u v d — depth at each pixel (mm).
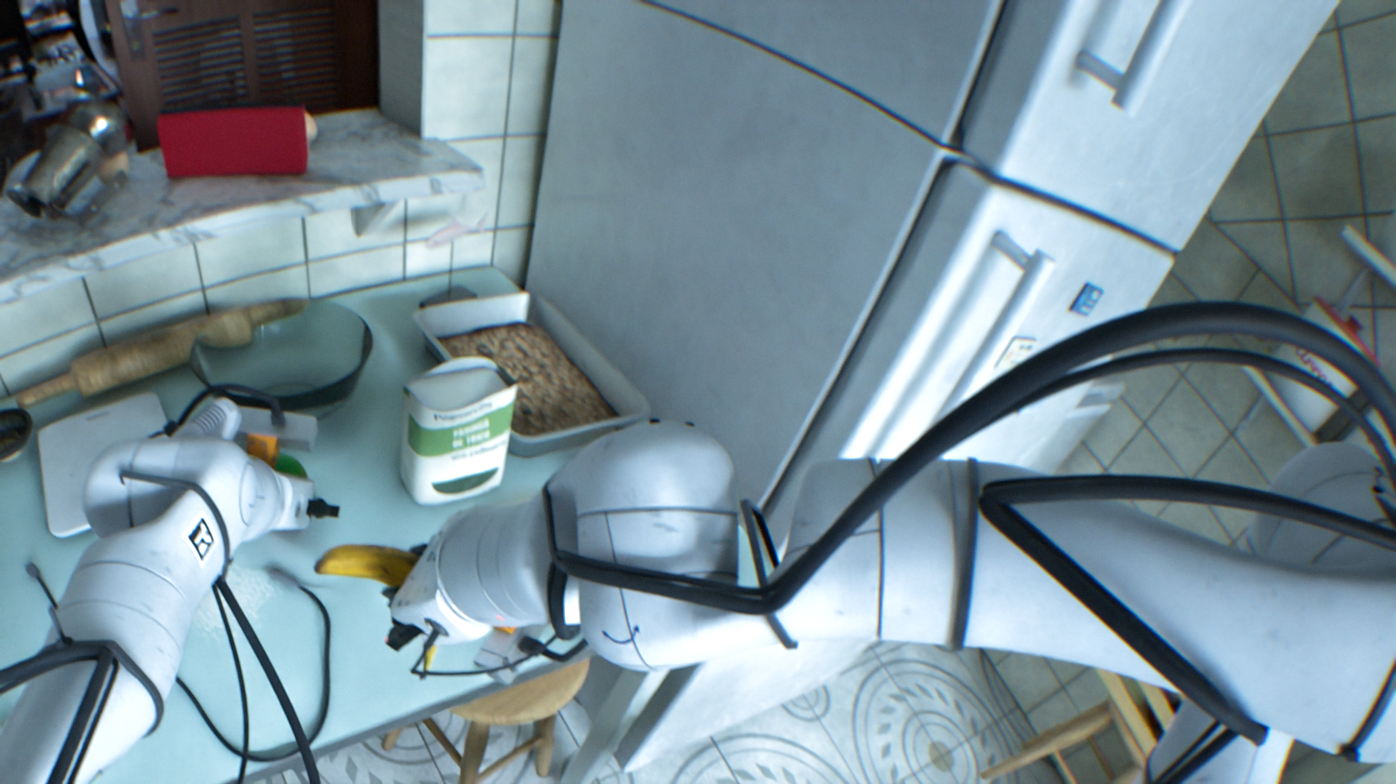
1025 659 1428
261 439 601
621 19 537
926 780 1426
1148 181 279
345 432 828
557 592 316
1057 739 1183
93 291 833
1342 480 79
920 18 260
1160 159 249
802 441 680
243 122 664
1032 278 348
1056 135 253
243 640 710
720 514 250
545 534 329
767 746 1474
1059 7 152
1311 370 362
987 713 1491
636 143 651
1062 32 166
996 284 417
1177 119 199
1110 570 147
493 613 409
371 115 828
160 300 888
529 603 356
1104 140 246
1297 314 376
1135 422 875
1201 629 127
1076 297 445
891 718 1493
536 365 866
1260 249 384
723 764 1461
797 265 554
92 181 767
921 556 192
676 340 781
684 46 495
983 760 1440
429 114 747
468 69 693
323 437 826
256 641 419
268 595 731
